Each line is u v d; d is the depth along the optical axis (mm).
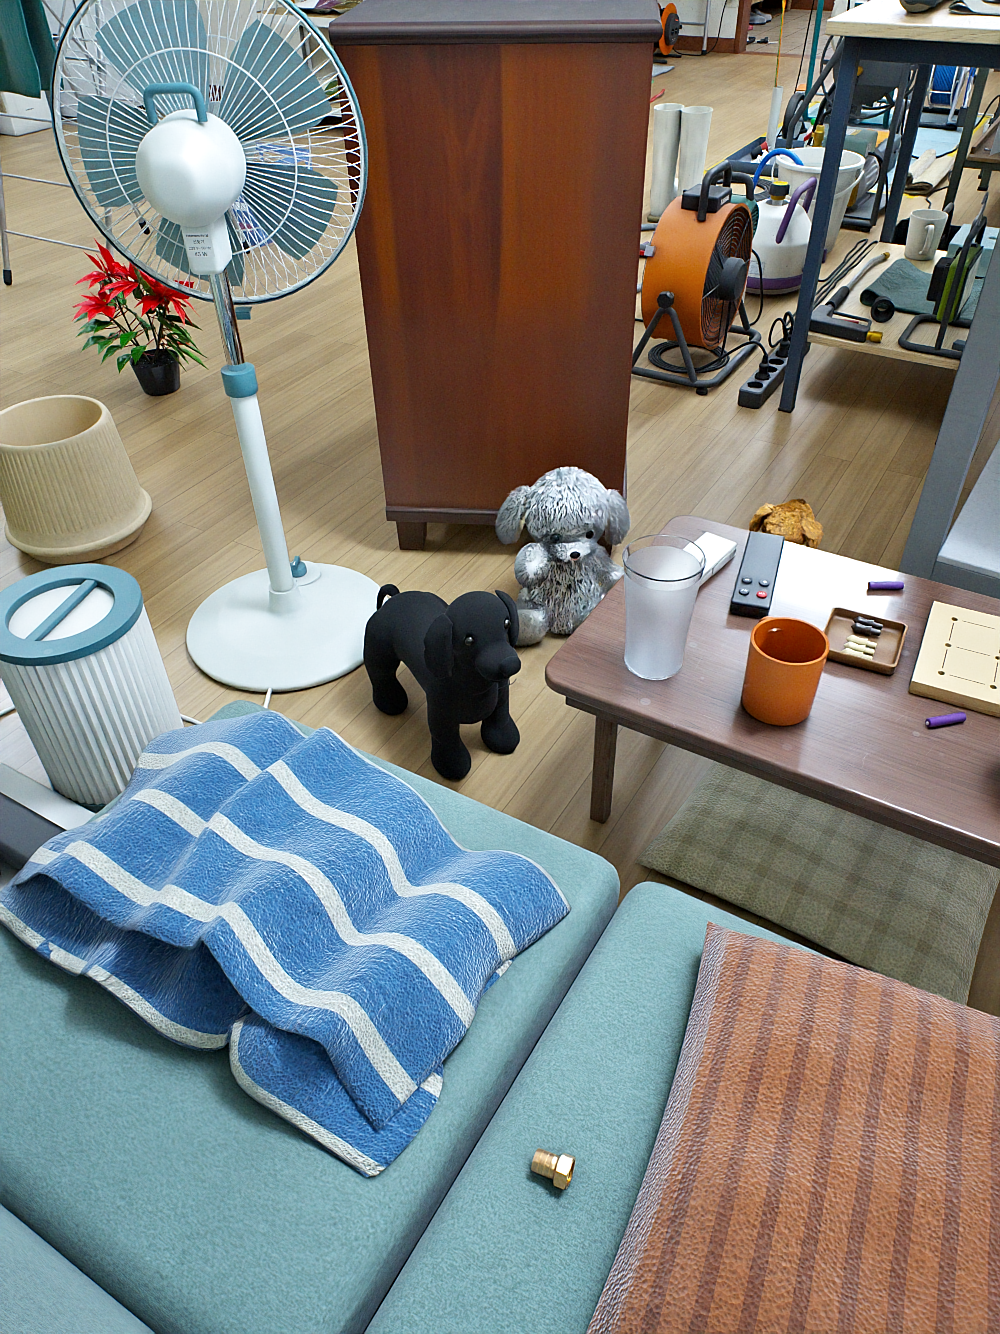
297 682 1557
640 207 1419
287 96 1231
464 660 1271
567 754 1447
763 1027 805
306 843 973
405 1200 805
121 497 1843
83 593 1295
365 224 1471
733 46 6019
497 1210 791
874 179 3391
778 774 1021
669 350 2576
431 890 975
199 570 1836
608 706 1096
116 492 1829
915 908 1152
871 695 1092
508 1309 738
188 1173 818
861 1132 739
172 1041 888
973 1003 1127
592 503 1499
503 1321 732
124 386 2473
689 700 1091
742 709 1078
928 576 1442
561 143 1373
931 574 1439
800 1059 779
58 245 3370
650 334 2349
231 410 2355
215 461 2160
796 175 2973
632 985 944
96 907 938
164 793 1013
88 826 1079
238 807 980
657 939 982
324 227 1330
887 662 1130
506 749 1438
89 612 1277
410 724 1503
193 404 2384
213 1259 768
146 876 965
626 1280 692
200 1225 787
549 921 989
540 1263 761
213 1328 734
